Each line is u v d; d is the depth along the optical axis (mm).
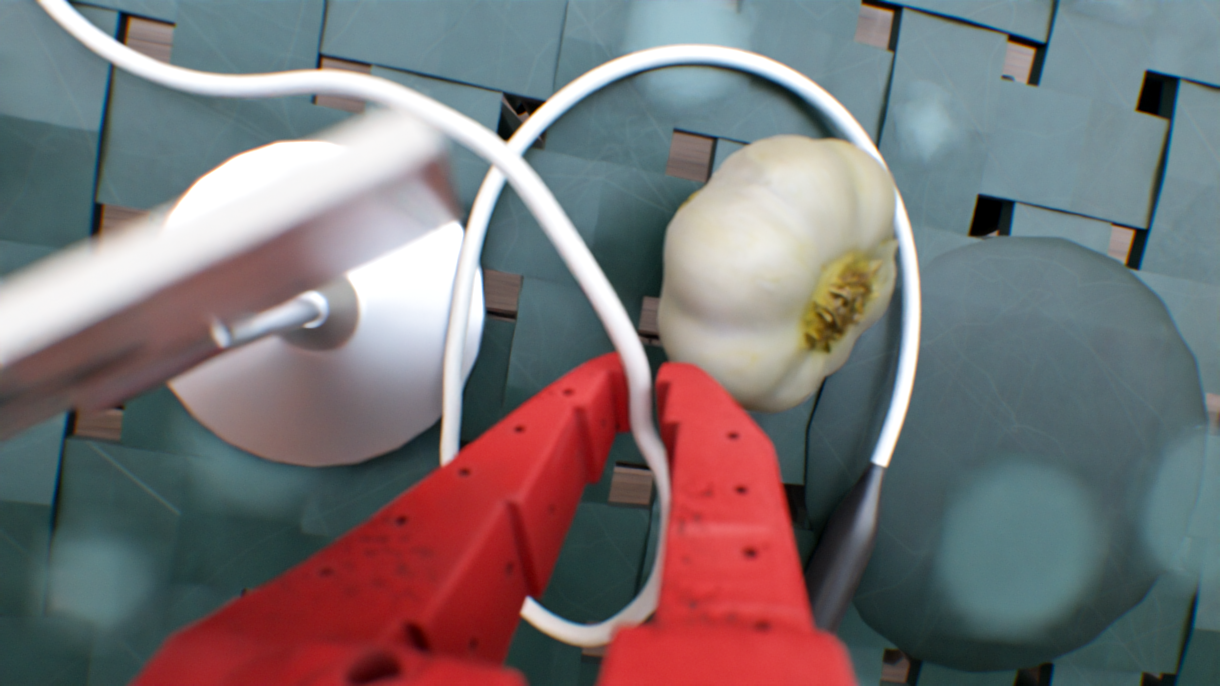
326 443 152
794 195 127
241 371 147
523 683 63
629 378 118
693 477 97
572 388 115
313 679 61
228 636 75
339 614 80
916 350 169
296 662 63
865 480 169
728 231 126
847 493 173
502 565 96
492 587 94
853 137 165
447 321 153
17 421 61
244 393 148
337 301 144
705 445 102
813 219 128
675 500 93
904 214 168
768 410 148
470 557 88
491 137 112
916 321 169
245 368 147
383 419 153
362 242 53
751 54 160
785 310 131
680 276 131
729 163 137
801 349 137
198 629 76
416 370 153
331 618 79
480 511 94
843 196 129
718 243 127
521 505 96
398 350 151
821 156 129
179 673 72
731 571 83
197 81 131
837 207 128
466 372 156
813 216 127
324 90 122
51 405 62
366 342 149
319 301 142
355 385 150
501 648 97
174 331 51
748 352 133
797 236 127
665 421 107
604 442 120
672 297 137
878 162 137
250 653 73
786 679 59
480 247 152
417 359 153
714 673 60
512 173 111
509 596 99
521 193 112
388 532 92
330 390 150
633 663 62
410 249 150
